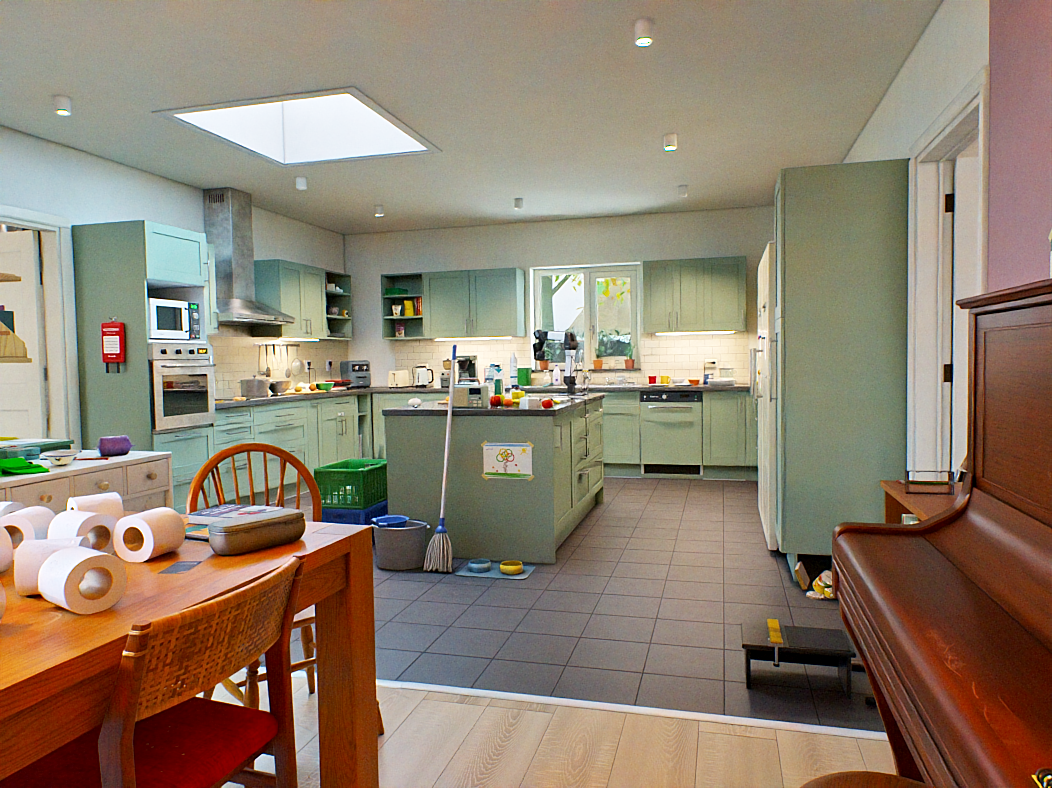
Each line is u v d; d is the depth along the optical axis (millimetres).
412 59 3645
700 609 3491
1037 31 2202
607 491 6603
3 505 1841
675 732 2354
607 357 8074
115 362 4925
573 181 6225
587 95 4189
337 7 3097
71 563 1310
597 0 3076
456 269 8266
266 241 7152
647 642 3099
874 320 3730
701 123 4730
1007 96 2435
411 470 4508
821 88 4143
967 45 2827
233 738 1468
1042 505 1271
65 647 1167
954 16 2983
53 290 4923
